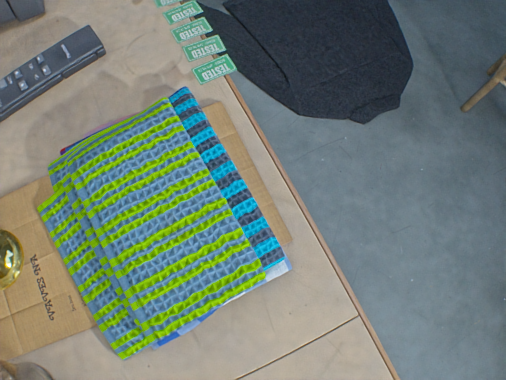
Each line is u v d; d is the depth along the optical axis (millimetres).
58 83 468
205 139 417
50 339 368
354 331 384
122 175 394
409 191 1399
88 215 387
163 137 409
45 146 440
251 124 454
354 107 1479
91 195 391
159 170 397
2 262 376
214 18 1604
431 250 1331
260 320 387
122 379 363
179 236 376
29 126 448
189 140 409
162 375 366
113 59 480
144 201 386
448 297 1278
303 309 391
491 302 1271
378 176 1413
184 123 426
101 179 393
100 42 465
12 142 441
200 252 372
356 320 388
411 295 1280
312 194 1386
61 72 454
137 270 367
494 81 1307
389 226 1356
